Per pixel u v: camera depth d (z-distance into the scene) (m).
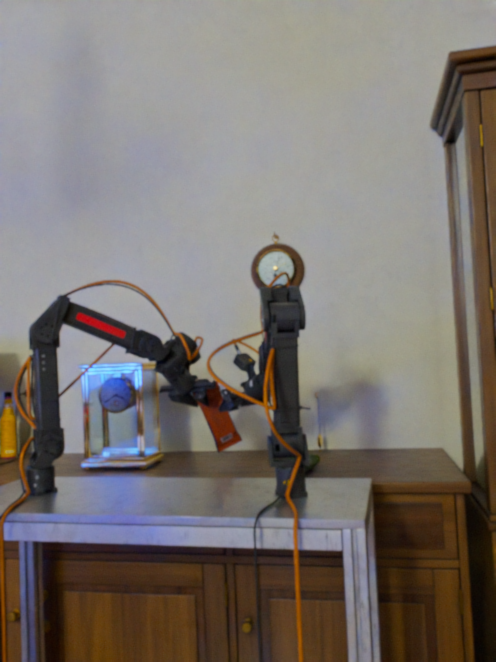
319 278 1.982
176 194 2.091
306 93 2.015
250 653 1.469
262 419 2.001
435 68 1.935
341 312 1.964
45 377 1.341
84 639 1.557
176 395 1.570
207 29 2.092
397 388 1.920
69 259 2.161
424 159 1.931
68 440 2.135
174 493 1.278
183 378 1.516
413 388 1.910
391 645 1.407
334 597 1.442
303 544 1.032
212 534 1.070
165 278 2.087
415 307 1.918
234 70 2.067
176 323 2.073
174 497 1.240
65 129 2.184
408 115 1.946
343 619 1.431
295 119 2.018
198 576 1.502
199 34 2.097
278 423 1.208
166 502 1.198
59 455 1.341
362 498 1.160
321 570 1.444
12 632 1.595
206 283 2.057
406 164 1.941
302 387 1.979
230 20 2.077
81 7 2.190
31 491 1.317
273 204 2.022
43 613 1.580
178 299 2.075
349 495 1.190
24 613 1.494
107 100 2.156
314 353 1.976
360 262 1.958
